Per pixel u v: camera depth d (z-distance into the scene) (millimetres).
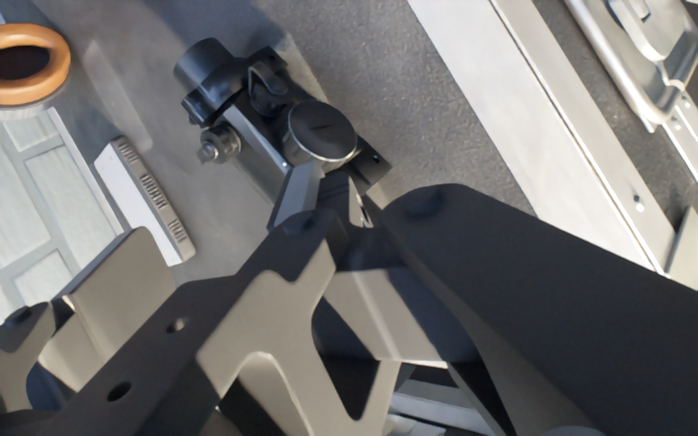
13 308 535
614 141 168
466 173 193
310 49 227
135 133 403
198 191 362
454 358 61
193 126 331
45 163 599
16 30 415
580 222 167
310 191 97
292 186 101
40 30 422
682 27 214
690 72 213
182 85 238
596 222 163
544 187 171
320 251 65
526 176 174
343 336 69
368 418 61
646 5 202
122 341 106
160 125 365
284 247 70
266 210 306
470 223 53
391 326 64
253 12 245
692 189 191
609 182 157
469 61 173
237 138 214
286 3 226
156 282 127
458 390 499
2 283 538
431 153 201
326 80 227
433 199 60
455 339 60
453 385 511
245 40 257
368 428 60
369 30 199
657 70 208
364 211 104
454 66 178
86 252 589
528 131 167
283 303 55
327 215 74
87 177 536
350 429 57
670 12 212
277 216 87
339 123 203
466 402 479
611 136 169
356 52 208
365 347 68
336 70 220
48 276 561
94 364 99
